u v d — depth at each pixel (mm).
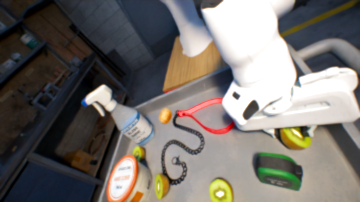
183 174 419
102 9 2390
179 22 631
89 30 2660
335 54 337
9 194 1061
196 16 634
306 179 279
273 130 329
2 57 1613
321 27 1329
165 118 558
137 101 2423
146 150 556
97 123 2303
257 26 173
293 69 214
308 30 1386
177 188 407
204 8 194
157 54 2910
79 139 2176
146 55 2930
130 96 2491
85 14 2468
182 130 513
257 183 316
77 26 2566
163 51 2853
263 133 365
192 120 514
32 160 1215
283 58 197
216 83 528
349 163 258
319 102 222
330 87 202
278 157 263
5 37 1671
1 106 1525
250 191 315
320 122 242
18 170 1131
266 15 173
